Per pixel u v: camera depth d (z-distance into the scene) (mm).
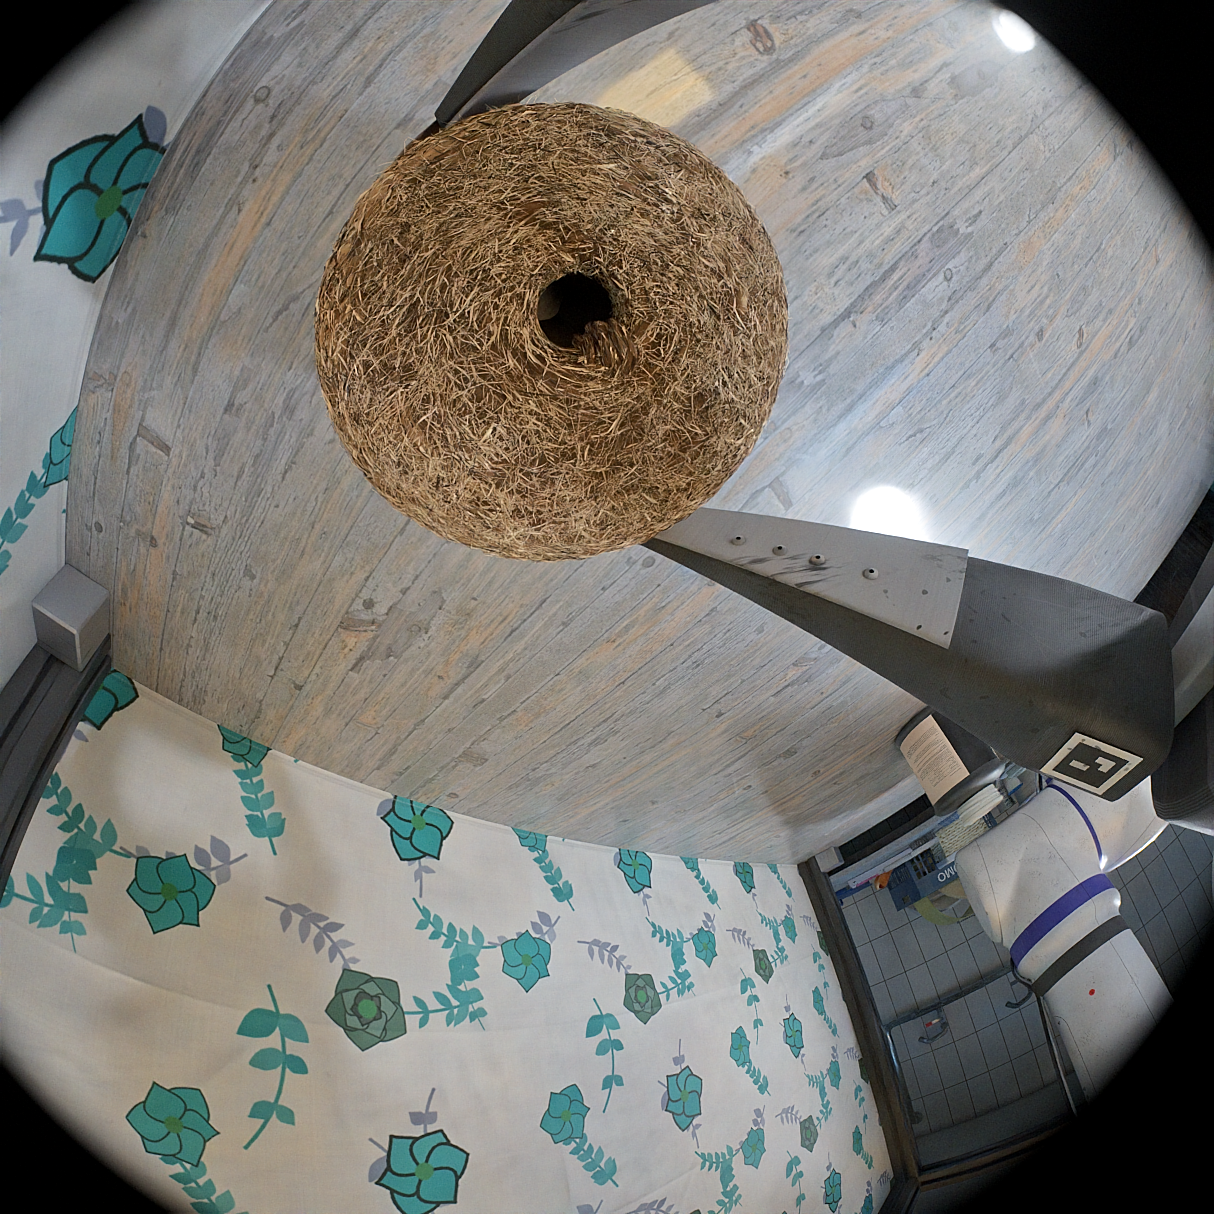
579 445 79
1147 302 104
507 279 58
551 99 89
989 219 104
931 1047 1001
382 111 83
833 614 69
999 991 941
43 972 70
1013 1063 631
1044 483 205
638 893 411
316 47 61
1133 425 174
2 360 59
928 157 92
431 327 60
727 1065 286
